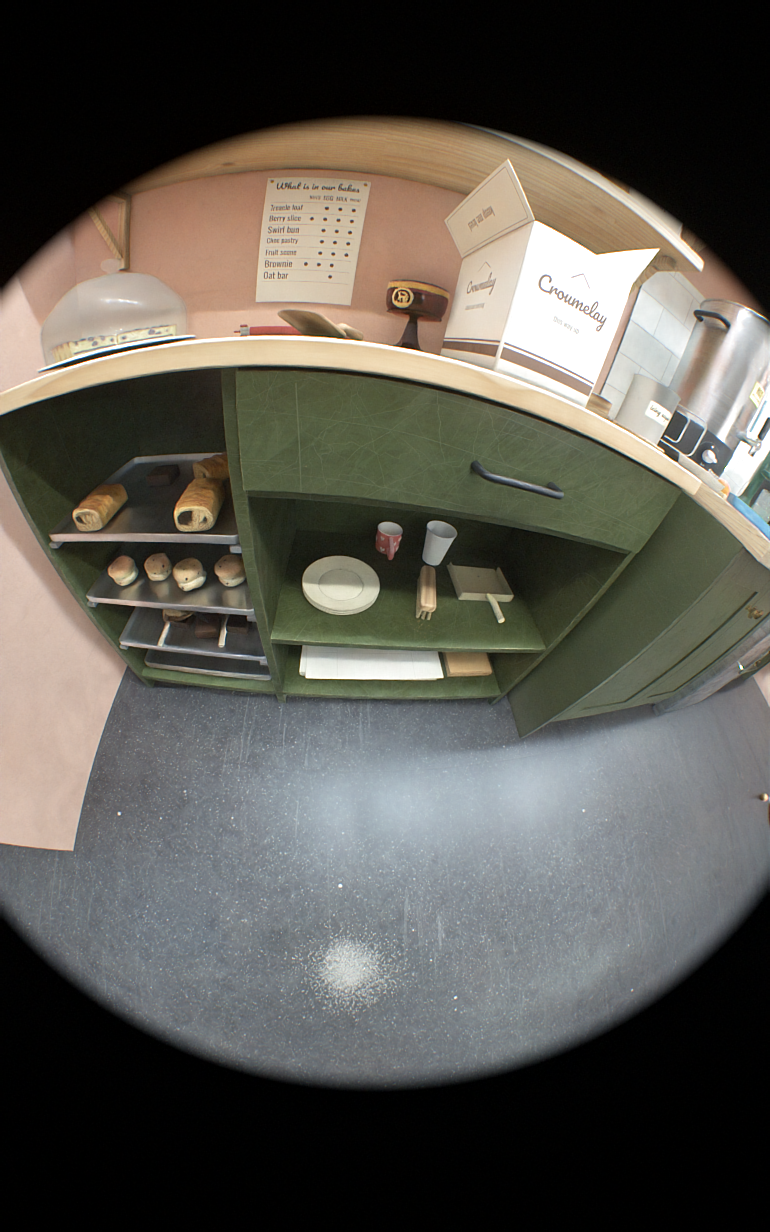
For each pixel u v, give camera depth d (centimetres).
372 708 91.7
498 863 61.9
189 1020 20.3
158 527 44.5
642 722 98.3
